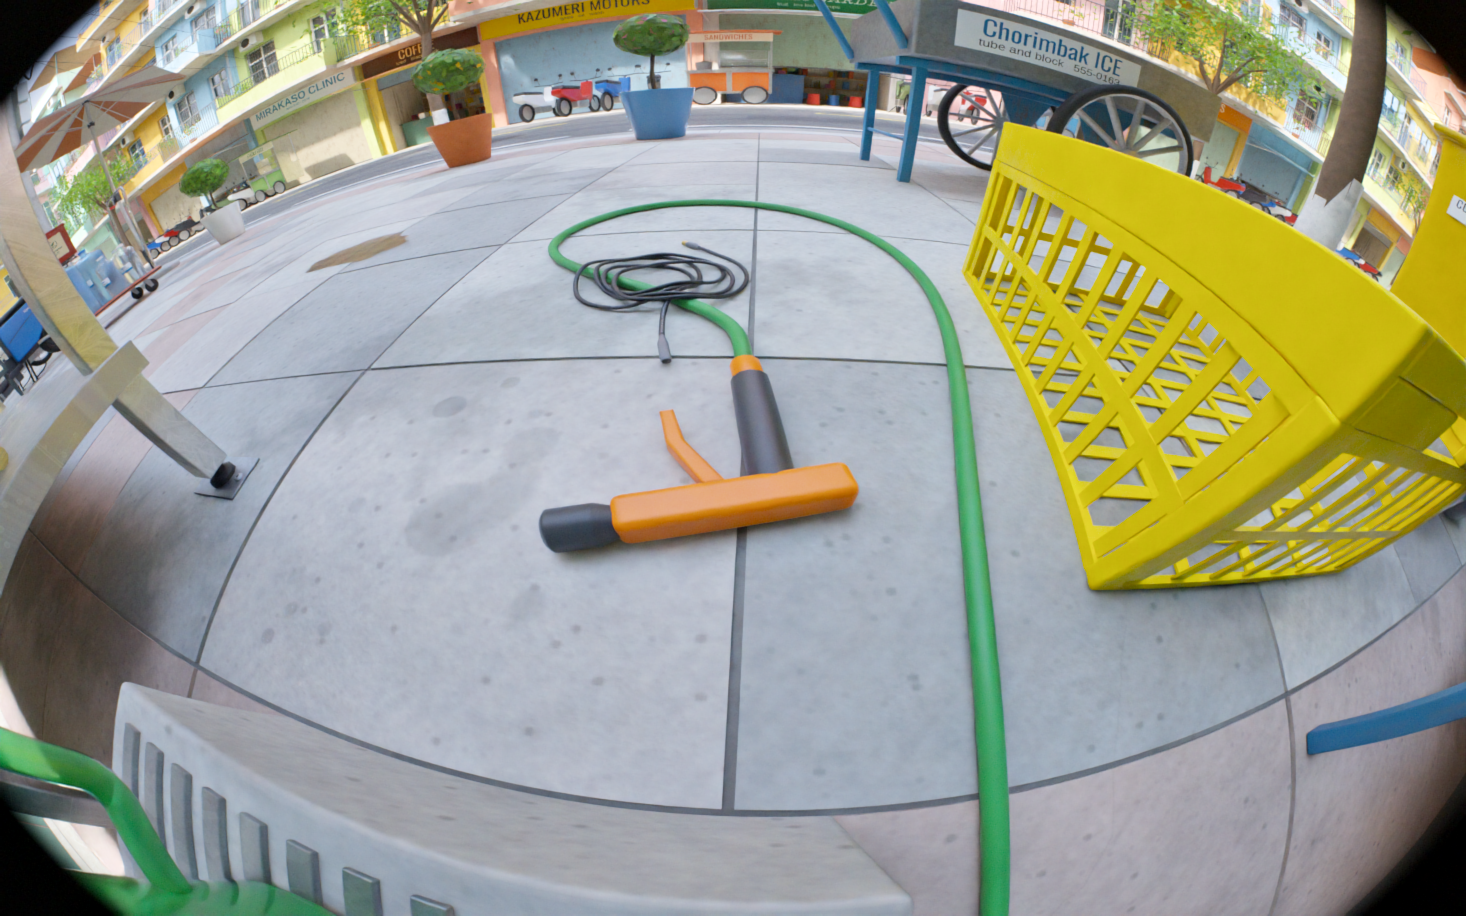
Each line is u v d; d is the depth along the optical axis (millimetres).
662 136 1679
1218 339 424
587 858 86
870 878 75
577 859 83
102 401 147
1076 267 287
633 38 1165
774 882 76
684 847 107
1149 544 196
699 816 155
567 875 70
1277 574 216
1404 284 313
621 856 92
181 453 241
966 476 294
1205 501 159
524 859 75
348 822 63
